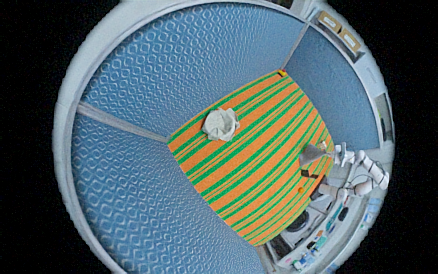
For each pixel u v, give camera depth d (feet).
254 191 2.077
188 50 0.813
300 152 2.220
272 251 2.150
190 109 1.994
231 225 1.921
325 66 1.189
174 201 1.152
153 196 0.866
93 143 0.359
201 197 2.008
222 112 2.048
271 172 2.147
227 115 2.052
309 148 1.922
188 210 1.264
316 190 1.896
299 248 1.371
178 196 1.327
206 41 0.813
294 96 2.507
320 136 2.300
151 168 1.175
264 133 2.298
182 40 0.642
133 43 0.317
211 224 1.435
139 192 0.709
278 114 2.386
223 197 2.056
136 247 0.218
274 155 2.213
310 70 1.752
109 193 0.350
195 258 0.534
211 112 2.048
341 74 0.849
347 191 0.836
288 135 2.294
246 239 1.821
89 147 0.296
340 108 1.452
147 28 0.281
